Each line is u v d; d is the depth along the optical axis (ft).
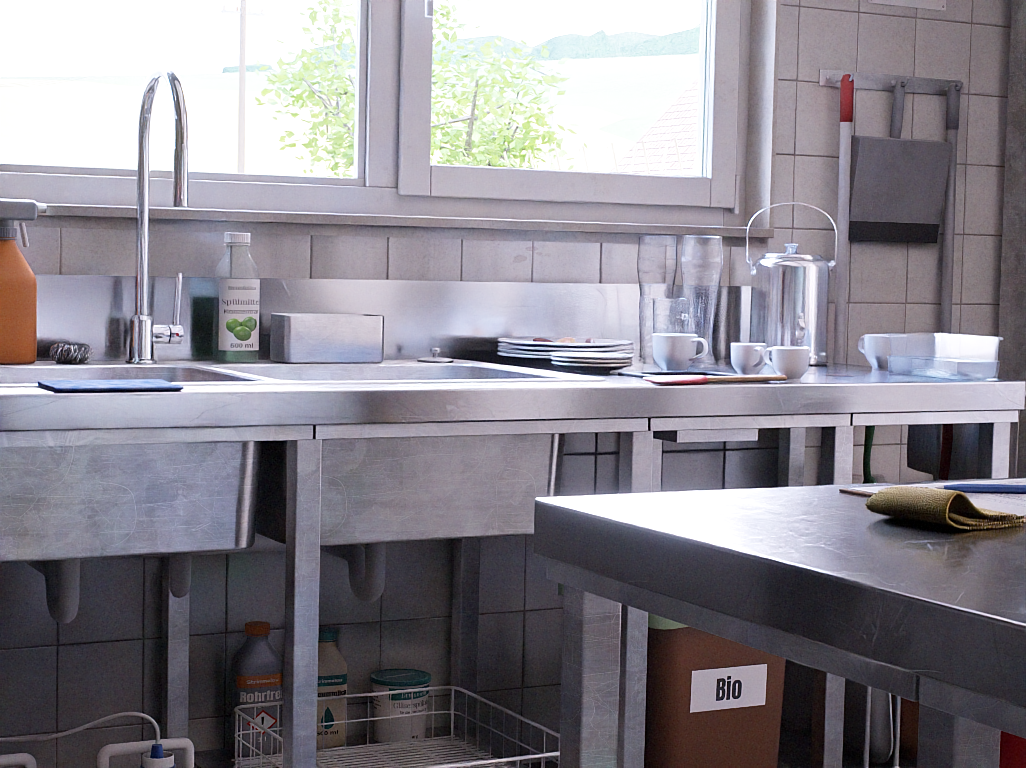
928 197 13.363
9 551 8.875
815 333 12.173
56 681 10.868
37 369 10.231
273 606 11.442
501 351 11.740
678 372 10.821
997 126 13.778
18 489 8.861
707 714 10.358
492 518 10.036
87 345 10.460
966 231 13.711
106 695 11.002
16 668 10.751
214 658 11.291
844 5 13.080
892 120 13.240
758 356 10.761
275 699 11.122
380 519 9.736
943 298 13.501
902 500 5.216
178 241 11.017
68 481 8.966
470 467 9.941
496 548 12.117
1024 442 13.543
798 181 13.003
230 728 11.367
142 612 11.070
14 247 10.268
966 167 13.677
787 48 12.887
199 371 10.416
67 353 10.395
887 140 13.079
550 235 12.130
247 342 10.887
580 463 12.359
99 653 10.966
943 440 11.870
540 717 12.349
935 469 11.972
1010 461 11.568
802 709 11.786
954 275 13.688
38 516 8.919
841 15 13.075
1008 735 12.217
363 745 11.223
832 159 13.122
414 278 11.724
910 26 13.355
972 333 13.801
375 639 11.768
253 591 11.376
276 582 11.440
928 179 13.324
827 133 13.087
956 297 13.710
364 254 11.560
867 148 13.019
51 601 9.922
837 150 13.136
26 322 10.294
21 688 10.771
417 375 11.269
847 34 13.109
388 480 9.732
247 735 11.053
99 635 10.959
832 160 13.123
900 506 5.215
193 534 9.282
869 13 13.191
